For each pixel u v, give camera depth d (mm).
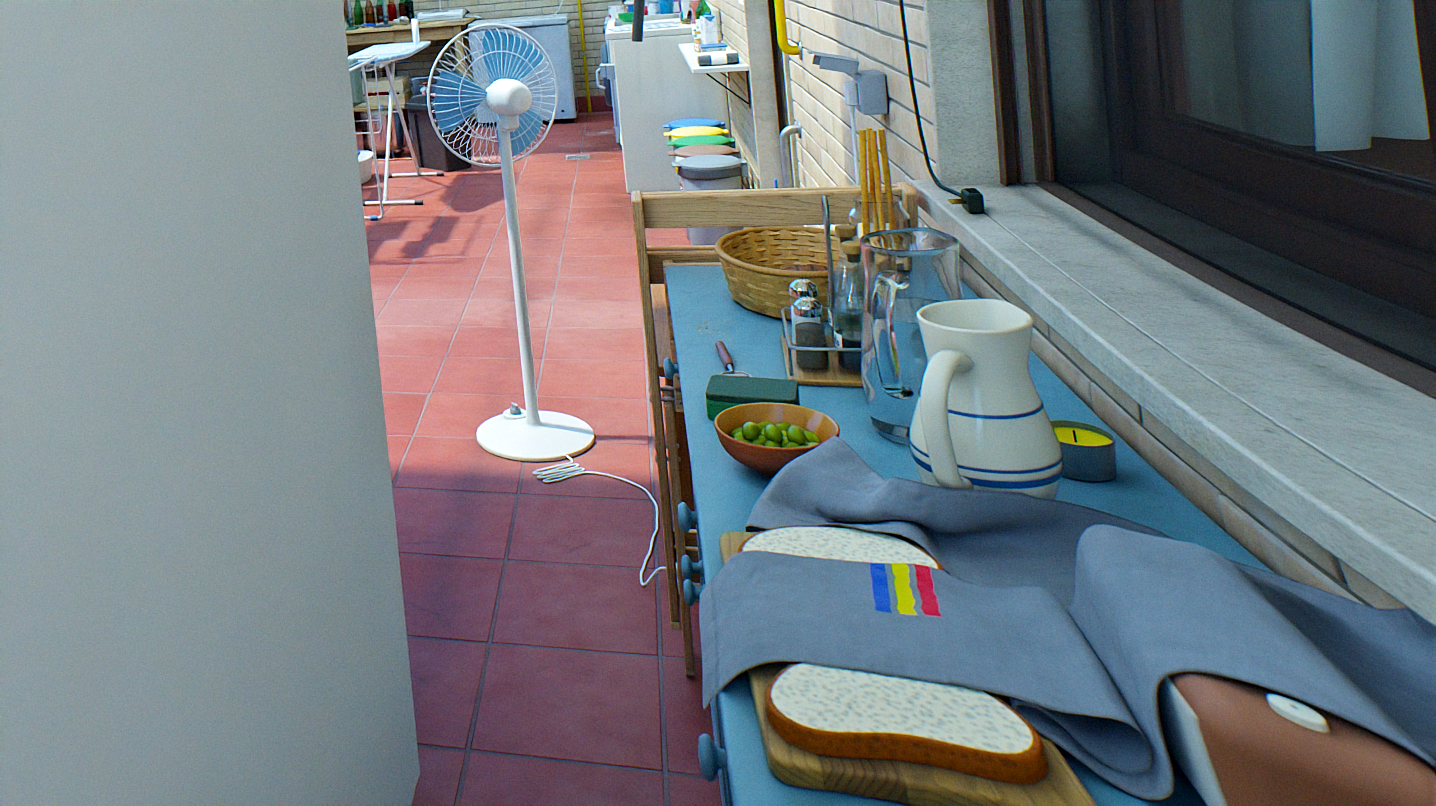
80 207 437
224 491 548
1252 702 684
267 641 584
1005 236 1509
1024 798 704
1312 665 712
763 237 1820
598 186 6526
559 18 8886
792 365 1424
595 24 9373
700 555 1895
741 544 977
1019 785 713
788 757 739
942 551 978
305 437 667
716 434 1269
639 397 3480
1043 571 942
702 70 4869
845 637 829
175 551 492
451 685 2187
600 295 4515
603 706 2078
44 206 412
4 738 363
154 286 493
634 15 2854
